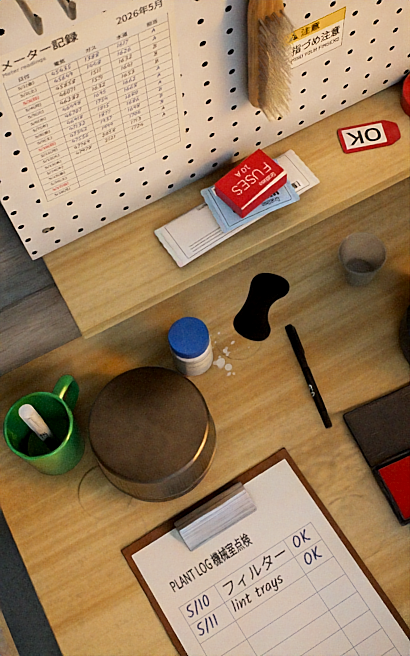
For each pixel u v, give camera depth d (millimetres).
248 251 849
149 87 718
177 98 748
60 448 939
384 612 921
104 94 698
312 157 881
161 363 1065
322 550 953
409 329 992
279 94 753
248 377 1048
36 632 1262
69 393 1027
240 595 941
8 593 1289
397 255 1098
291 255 1111
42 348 1069
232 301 1092
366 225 1120
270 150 889
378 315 1066
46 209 793
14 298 938
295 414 1023
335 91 860
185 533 963
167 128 777
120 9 629
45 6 595
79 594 960
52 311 1003
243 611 934
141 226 865
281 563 951
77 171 767
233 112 806
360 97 893
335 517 970
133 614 946
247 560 955
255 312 1076
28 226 802
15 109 664
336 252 1107
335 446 1003
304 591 937
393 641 908
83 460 1023
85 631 943
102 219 852
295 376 1043
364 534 959
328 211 860
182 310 1093
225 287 1101
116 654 930
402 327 1019
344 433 1009
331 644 912
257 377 1047
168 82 724
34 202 775
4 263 872
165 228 850
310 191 864
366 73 860
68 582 966
